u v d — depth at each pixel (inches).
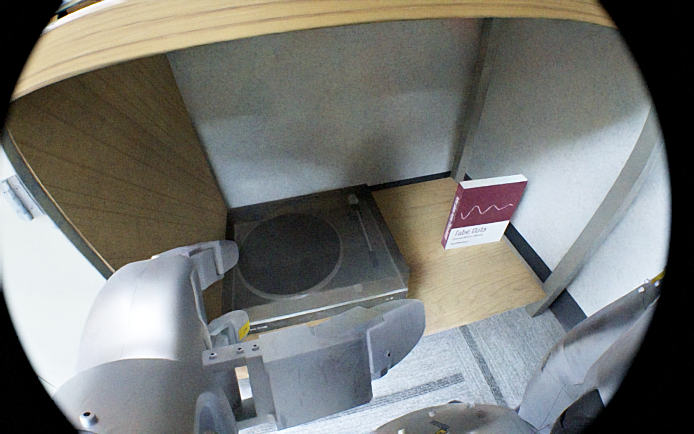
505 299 30.31
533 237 35.47
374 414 27.38
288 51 31.44
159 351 2.94
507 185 29.61
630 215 22.33
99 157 13.93
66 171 11.33
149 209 18.52
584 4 7.84
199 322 3.96
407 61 34.88
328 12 7.07
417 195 43.53
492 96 37.87
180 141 26.58
